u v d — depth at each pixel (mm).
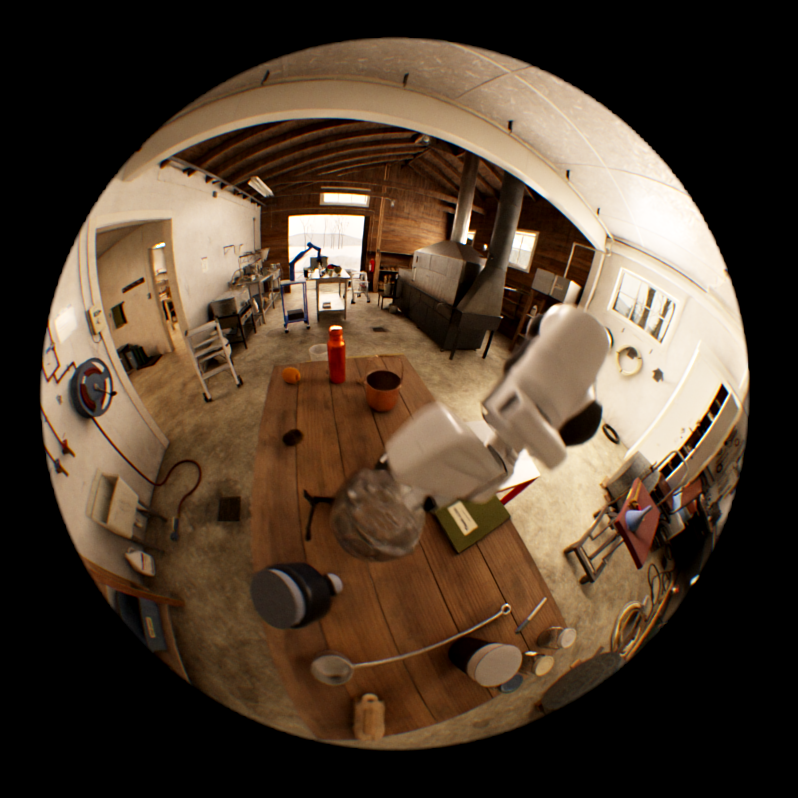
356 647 223
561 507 1309
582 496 1372
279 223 3989
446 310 2894
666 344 1134
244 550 865
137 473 709
